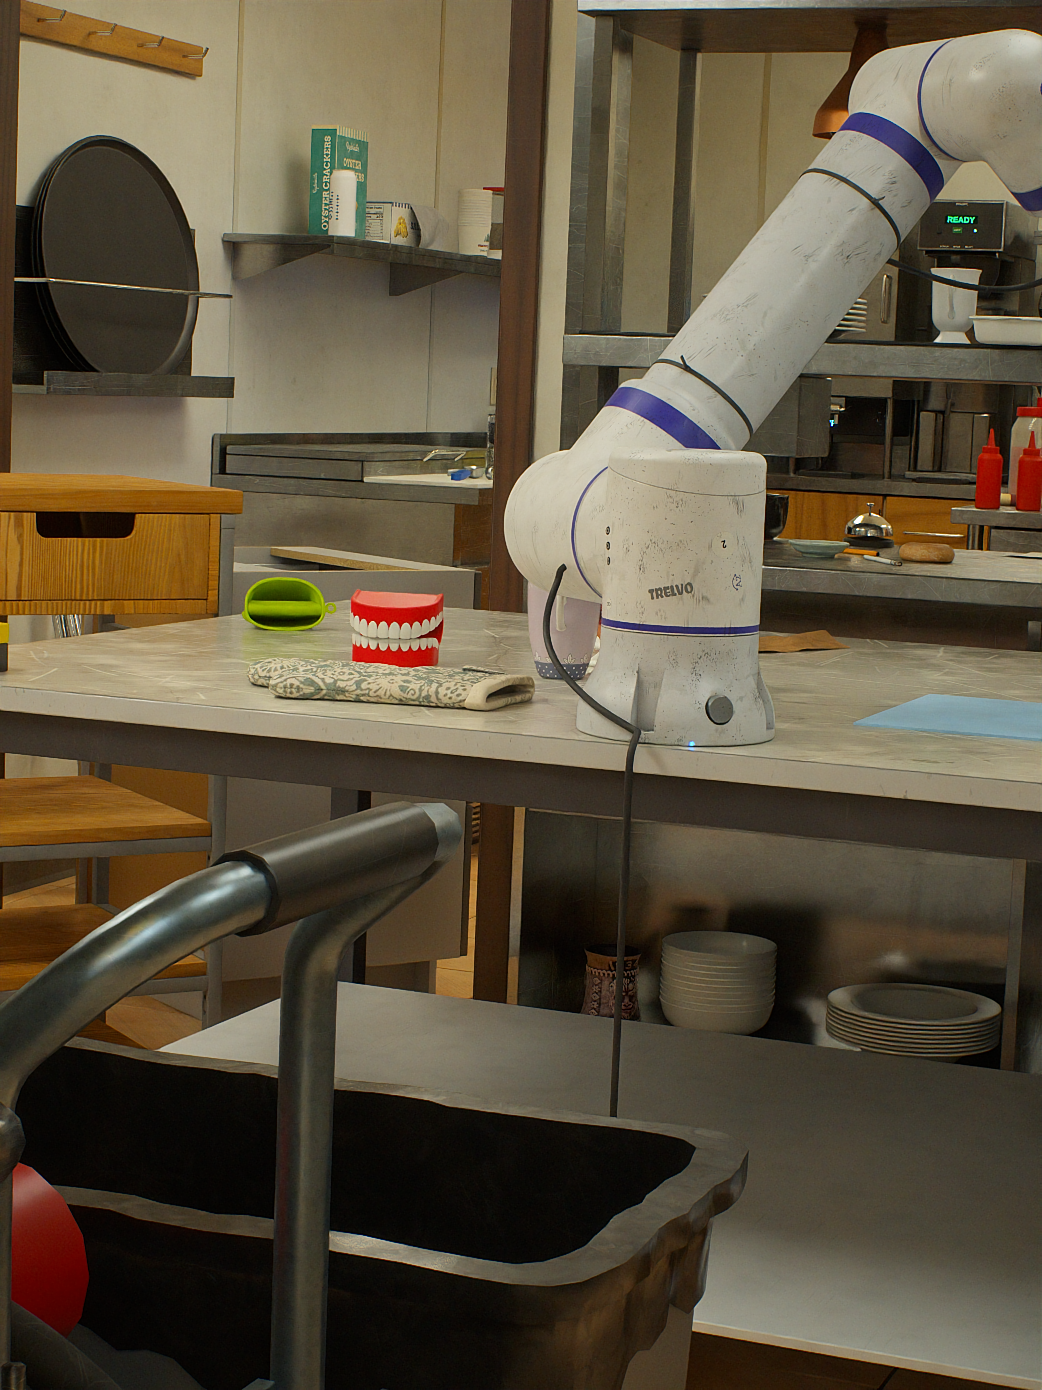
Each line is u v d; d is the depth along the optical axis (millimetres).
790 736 2735
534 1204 1493
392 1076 3620
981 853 2510
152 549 4052
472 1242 1509
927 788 2514
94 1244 1309
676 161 4603
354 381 7388
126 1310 1317
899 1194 3173
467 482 6436
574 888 4461
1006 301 8426
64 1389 1082
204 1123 1570
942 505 8176
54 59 5866
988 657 3662
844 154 2897
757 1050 3843
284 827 4776
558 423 4447
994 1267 2917
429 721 2739
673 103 9095
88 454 6134
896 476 8791
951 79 2828
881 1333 2698
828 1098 3595
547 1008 4389
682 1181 1386
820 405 4562
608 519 2681
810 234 2866
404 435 7660
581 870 4485
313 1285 1195
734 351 2834
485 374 8232
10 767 5937
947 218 8197
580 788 2659
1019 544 6398
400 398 7674
